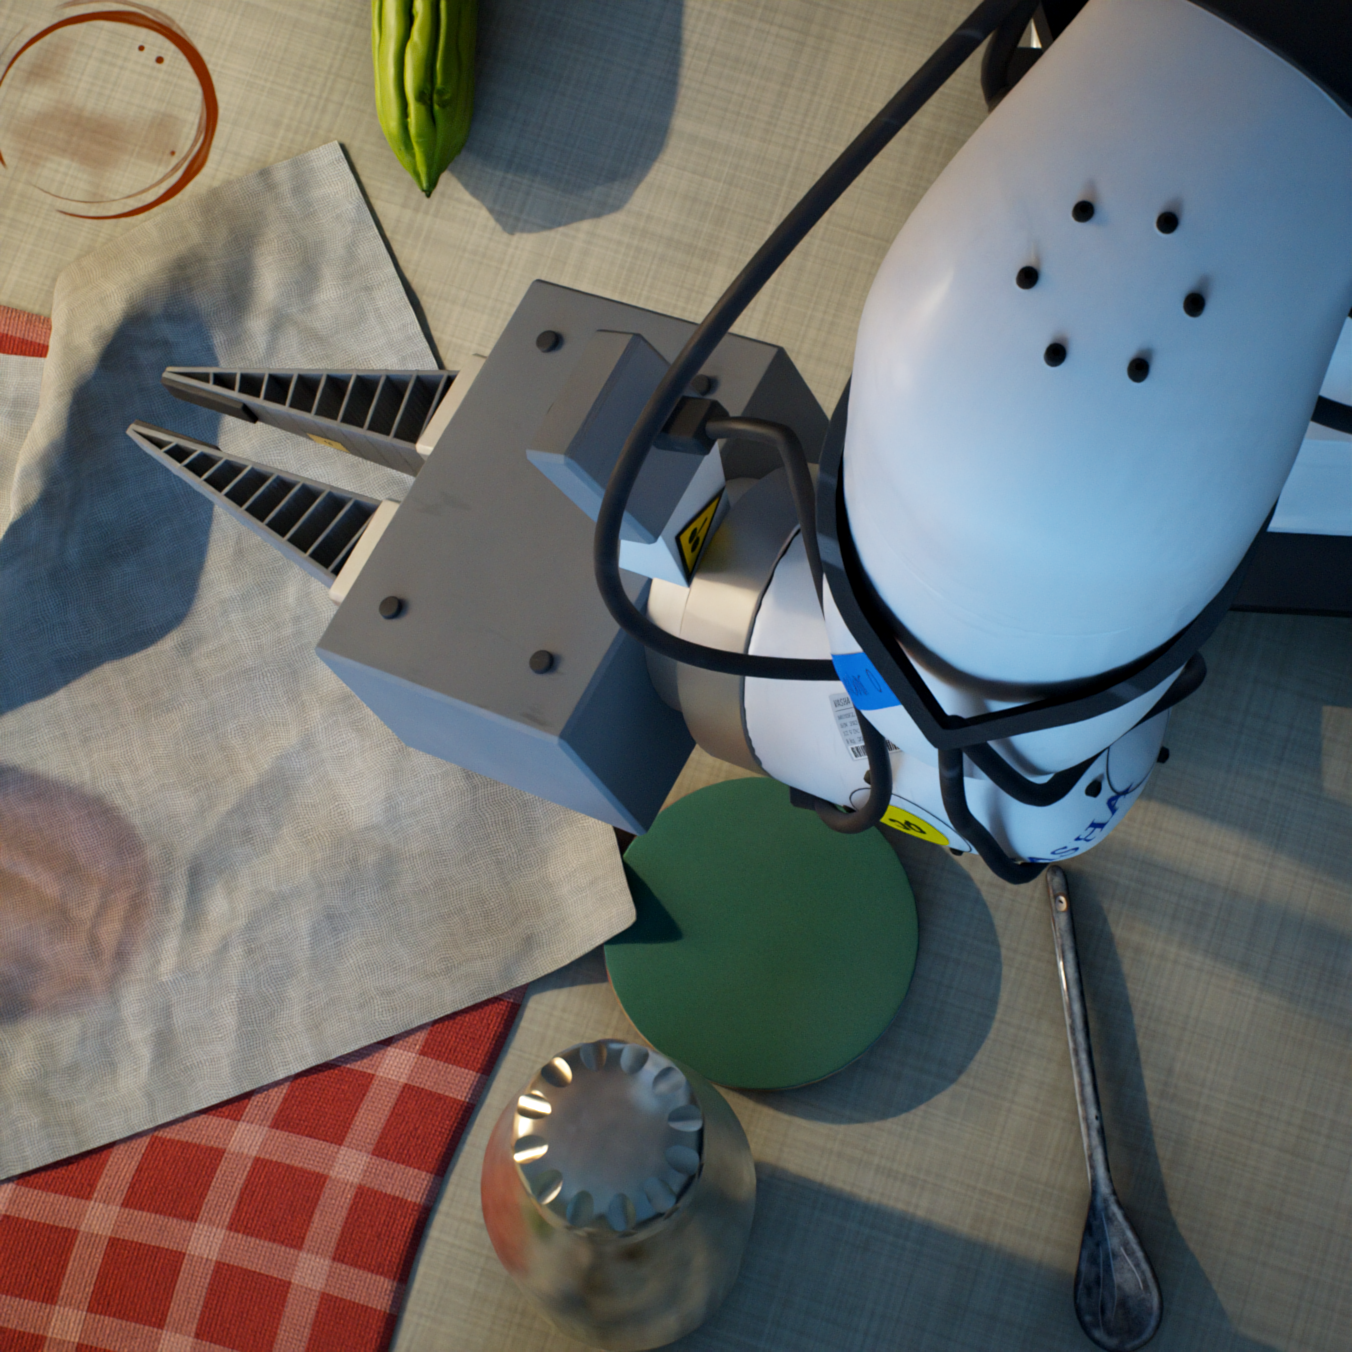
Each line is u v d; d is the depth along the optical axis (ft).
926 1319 3.126
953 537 1.789
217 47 3.464
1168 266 1.707
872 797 2.434
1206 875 3.234
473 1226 3.149
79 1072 3.183
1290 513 3.172
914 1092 3.181
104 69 3.457
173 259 3.371
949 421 1.739
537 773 2.684
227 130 3.440
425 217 3.414
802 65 3.457
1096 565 1.765
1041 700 2.055
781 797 3.214
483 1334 3.123
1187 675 2.480
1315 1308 3.128
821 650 2.474
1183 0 1.742
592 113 3.443
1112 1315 3.112
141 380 3.335
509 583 2.652
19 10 3.475
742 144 3.434
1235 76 1.722
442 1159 3.163
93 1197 3.156
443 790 3.252
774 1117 3.175
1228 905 3.227
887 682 2.017
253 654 3.289
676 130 3.438
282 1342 3.120
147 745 3.265
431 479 2.736
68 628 3.296
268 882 3.229
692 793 3.216
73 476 3.276
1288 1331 3.122
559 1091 2.330
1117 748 2.439
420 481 2.740
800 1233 3.146
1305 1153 3.165
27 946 3.214
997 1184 3.158
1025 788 2.176
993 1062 3.188
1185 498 1.742
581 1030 3.197
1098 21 1.760
